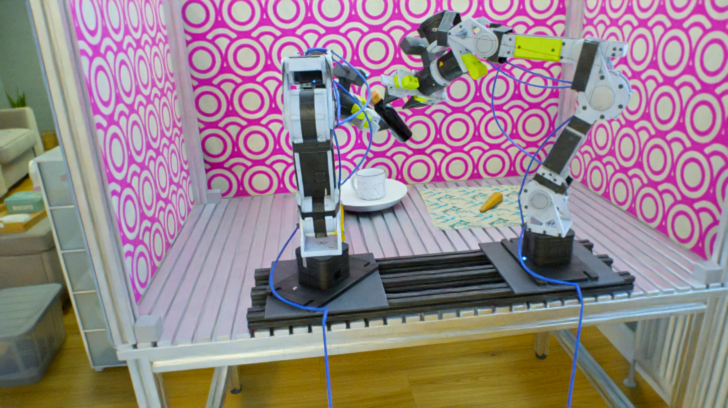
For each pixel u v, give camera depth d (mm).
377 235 1340
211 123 1565
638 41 1300
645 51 1276
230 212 1533
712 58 1060
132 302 916
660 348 1574
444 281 1064
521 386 1842
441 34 1009
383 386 1873
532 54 933
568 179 1044
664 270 1097
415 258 1133
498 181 1721
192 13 1451
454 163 1707
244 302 1042
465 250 1161
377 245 1278
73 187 807
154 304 1058
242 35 1488
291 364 2012
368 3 1500
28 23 5694
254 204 1592
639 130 1328
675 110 1187
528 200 1026
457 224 1380
